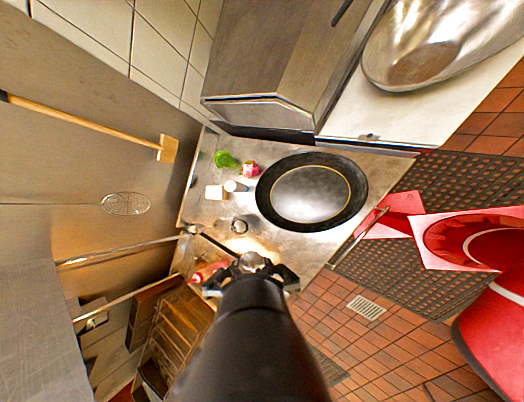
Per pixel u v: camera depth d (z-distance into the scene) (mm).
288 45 280
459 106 283
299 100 318
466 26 259
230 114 454
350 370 1289
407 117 322
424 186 927
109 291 758
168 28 413
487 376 173
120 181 526
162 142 491
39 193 399
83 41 328
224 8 347
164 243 868
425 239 413
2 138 317
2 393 193
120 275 755
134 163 528
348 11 265
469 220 368
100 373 1121
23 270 351
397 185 990
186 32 445
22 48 283
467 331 197
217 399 53
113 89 396
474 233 325
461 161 835
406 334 1057
